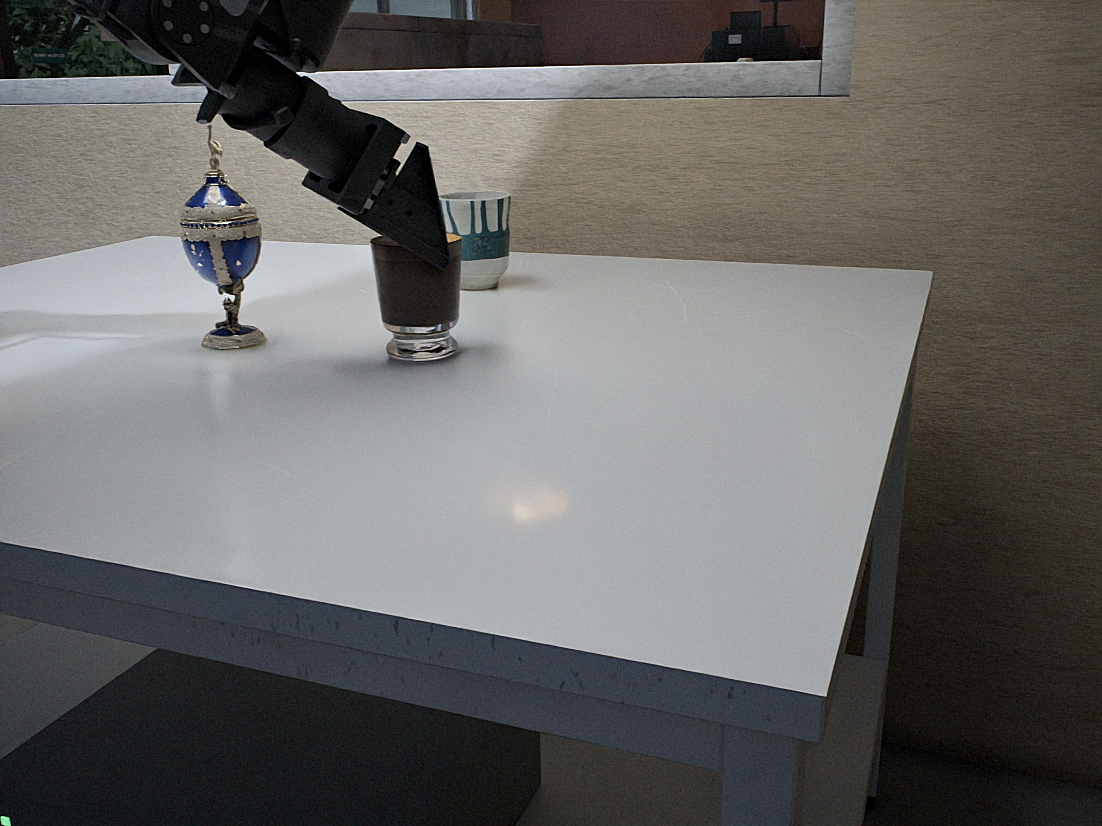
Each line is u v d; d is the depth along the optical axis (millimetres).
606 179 1454
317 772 904
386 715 982
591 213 1478
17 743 1193
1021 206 1254
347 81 1632
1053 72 1201
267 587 491
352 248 1445
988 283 1294
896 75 1268
